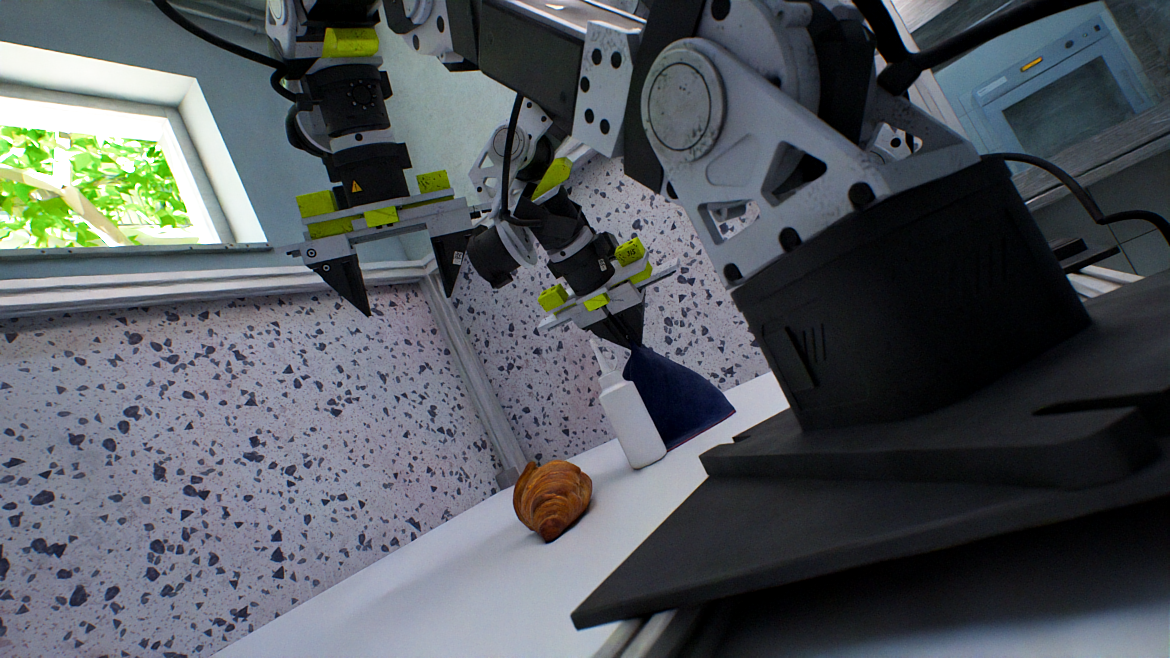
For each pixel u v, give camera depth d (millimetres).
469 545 706
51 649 734
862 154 193
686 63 225
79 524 804
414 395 1327
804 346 228
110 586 801
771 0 216
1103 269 396
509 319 1410
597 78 266
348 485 1119
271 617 930
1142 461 119
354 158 547
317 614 742
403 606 516
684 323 1194
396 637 412
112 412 885
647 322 1234
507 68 315
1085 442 120
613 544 382
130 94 2117
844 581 191
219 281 1063
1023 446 130
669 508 407
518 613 329
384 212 559
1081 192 536
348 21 525
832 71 215
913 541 140
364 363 1262
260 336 1111
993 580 154
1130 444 119
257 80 2386
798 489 212
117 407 893
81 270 1652
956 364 189
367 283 1340
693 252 1163
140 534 849
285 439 1065
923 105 907
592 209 1257
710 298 1160
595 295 719
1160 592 123
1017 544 165
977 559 167
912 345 190
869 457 181
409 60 2402
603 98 267
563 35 278
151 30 2125
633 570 210
